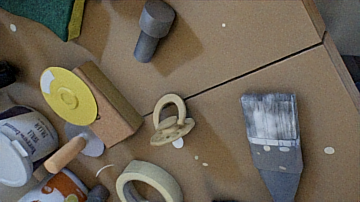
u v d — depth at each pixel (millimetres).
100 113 402
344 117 299
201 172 421
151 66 363
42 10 353
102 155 496
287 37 282
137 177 446
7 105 529
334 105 297
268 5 275
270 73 306
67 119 434
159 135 366
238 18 292
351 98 289
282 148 324
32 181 640
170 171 447
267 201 397
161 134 366
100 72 399
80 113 415
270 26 284
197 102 362
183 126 357
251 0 279
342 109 296
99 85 390
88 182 554
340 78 283
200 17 307
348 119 299
